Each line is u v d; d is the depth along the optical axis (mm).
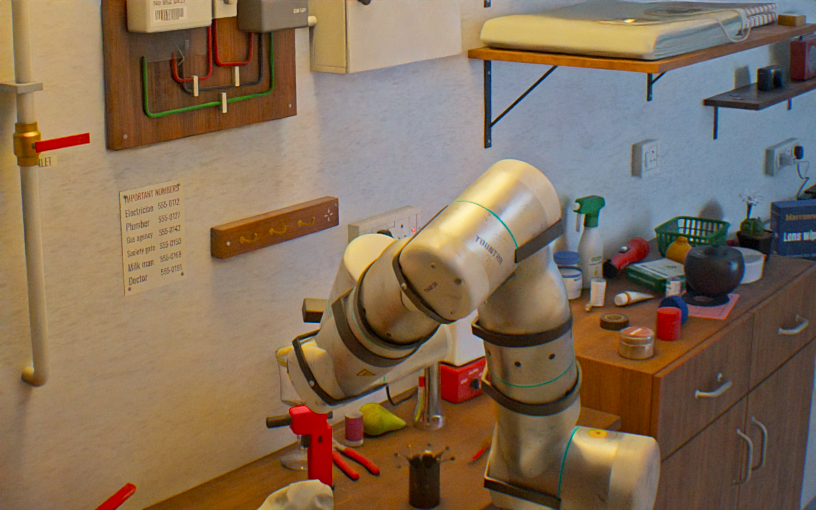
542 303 1290
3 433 1729
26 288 1751
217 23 1966
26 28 1673
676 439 2276
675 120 3192
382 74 2299
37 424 1772
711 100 3299
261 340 2104
